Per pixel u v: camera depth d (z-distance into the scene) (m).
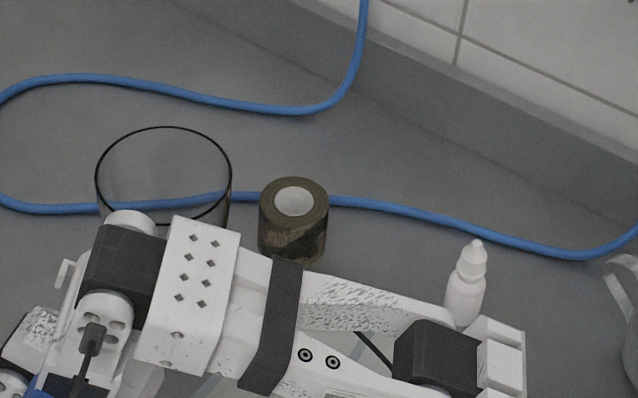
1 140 0.948
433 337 0.476
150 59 1.035
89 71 1.017
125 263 0.445
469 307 0.834
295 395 0.457
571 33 0.876
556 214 0.941
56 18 1.065
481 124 0.960
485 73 0.947
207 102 0.995
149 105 0.993
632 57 0.857
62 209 0.892
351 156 0.969
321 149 0.972
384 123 1.001
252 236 0.897
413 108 0.994
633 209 0.921
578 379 0.827
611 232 0.932
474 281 0.821
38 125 0.964
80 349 0.420
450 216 0.930
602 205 0.938
